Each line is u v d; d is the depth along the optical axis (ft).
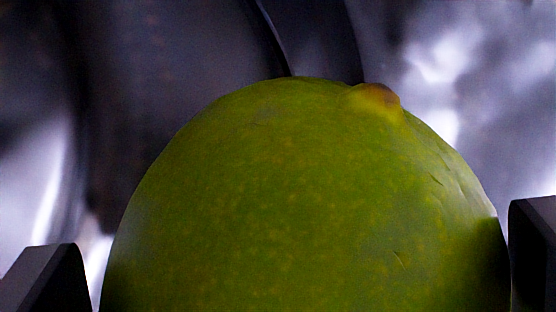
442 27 0.792
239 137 0.342
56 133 0.561
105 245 0.514
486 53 0.784
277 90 0.371
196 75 0.541
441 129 0.810
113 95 0.509
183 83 0.531
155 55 0.520
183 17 0.540
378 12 0.804
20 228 0.565
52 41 0.560
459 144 0.810
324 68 0.722
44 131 0.558
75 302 0.381
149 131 0.514
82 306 0.392
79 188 0.540
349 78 0.772
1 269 0.575
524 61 0.769
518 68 0.774
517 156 0.784
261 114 0.352
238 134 0.344
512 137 0.785
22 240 0.569
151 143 0.515
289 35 0.667
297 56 0.675
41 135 0.558
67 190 0.565
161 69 0.521
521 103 0.780
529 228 0.357
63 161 0.564
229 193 0.327
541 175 0.776
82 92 0.546
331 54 0.740
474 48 0.788
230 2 0.597
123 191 0.512
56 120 0.560
